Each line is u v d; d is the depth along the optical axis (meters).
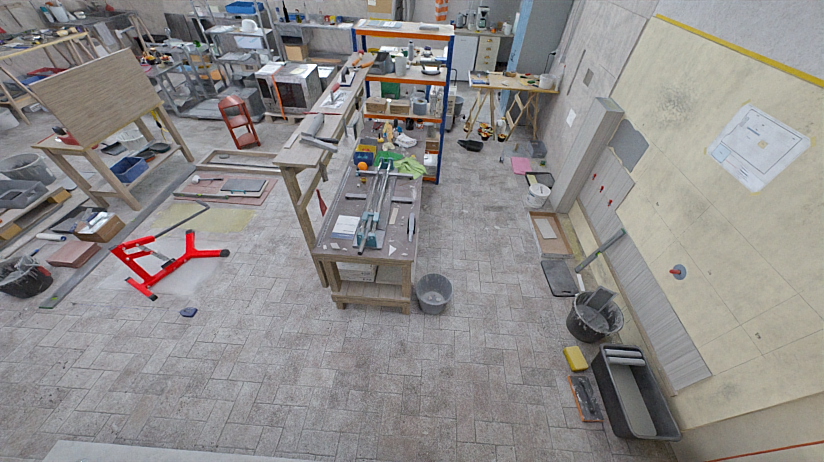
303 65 4.393
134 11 5.528
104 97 2.676
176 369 2.050
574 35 3.628
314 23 5.609
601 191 2.758
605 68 2.884
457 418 1.924
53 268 2.570
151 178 3.489
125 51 2.826
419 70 2.960
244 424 1.847
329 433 1.835
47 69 4.654
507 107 4.737
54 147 2.533
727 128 1.638
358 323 2.348
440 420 1.911
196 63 5.119
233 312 2.363
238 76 5.135
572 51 3.649
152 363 2.070
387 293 2.240
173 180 3.483
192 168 3.632
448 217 3.257
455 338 2.299
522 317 2.451
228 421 1.854
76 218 2.985
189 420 1.849
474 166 3.984
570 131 3.510
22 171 3.100
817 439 1.205
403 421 1.897
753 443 1.427
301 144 1.480
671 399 1.863
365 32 2.529
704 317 1.689
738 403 1.481
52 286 2.449
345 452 1.773
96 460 1.591
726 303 1.574
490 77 4.134
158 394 1.940
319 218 3.153
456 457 1.781
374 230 1.806
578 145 2.955
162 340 2.184
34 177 3.195
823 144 1.234
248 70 6.025
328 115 1.714
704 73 1.805
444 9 5.675
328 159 1.956
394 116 3.057
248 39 5.659
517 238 3.082
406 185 2.325
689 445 1.751
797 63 1.368
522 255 2.923
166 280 2.539
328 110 1.759
